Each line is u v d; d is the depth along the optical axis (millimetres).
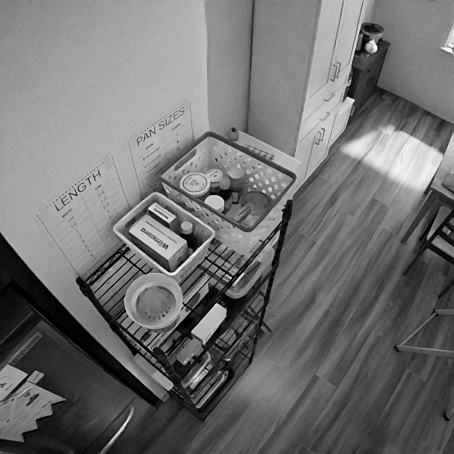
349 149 3661
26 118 518
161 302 716
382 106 4164
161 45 674
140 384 1783
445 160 2536
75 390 1055
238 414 2172
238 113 2553
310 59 1991
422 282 2740
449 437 1988
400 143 3754
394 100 4264
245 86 2427
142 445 2030
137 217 933
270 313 2604
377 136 3808
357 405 2186
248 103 2591
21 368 763
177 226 883
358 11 2193
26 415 872
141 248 871
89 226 790
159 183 934
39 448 1041
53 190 648
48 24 456
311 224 3082
